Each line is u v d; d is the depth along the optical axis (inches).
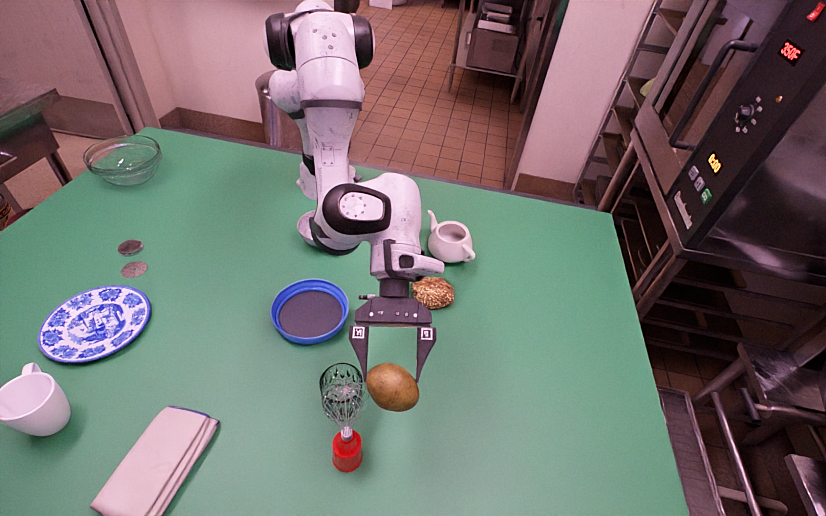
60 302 38.71
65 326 36.71
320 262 45.80
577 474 32.82
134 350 36.15
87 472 29.30
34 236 43.99
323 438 32.66
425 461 32.27
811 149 38.37
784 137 38.08
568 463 33.35
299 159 59.37
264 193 53.15
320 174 31.29
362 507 29.61
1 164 48.45
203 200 50.94
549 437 34.68
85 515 27.55
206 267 43.55
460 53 152.41
